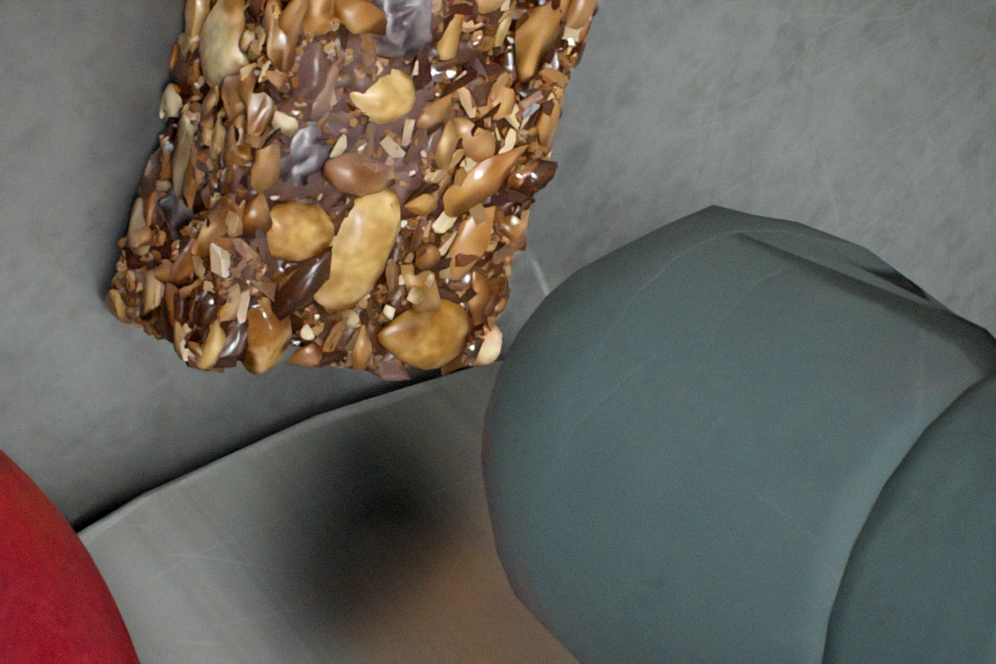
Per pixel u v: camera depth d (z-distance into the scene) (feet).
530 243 0.957
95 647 0.612
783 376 0.201
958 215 1.078
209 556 0.870
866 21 0.992
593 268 0.222
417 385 0.945
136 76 0.830
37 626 0.591
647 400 0.207
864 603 0.188
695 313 0.209
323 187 0.819
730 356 0.205
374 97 0.808
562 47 0.842
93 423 0.891
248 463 0.906
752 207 1.010
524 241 0.880
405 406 0.929
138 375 0.891
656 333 0.210
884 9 0.994
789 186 1.015
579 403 0.211
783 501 0.195
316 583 0.854
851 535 0.192
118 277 0.854
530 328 0.224
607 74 0.936
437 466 0.900
